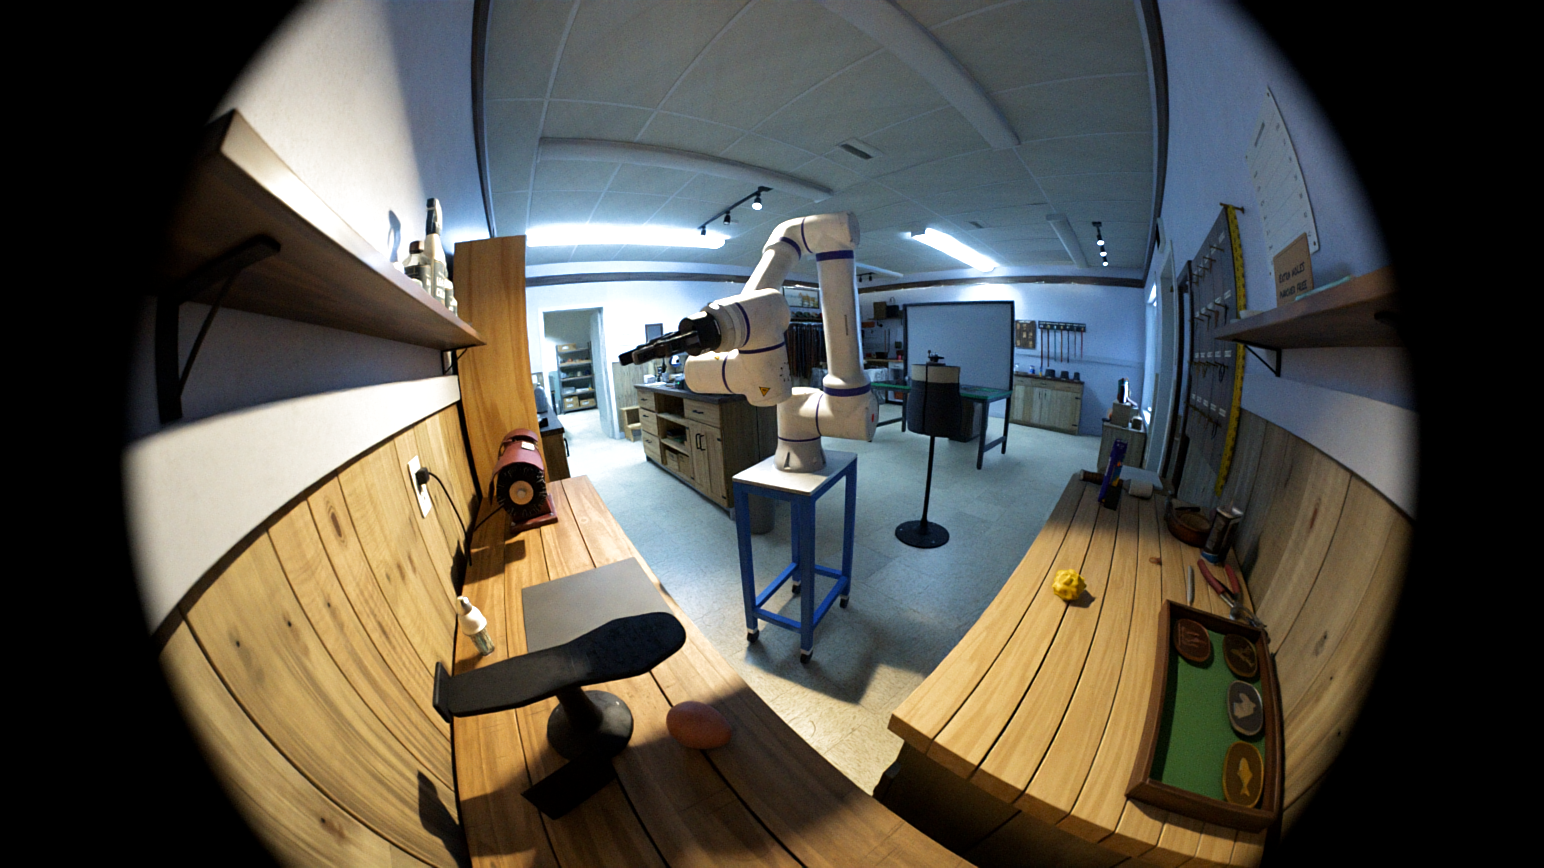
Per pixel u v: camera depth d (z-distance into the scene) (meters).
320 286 0.120
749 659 1.387
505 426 1.104
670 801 0.255
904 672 1.241
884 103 1.423
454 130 0.585
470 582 0.601
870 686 1.197
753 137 1.879
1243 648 0.144
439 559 0.538
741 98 1.424
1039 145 1.459
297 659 0.081
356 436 0.271
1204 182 0.391
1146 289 2.944
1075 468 3.194
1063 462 3.408
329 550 0.184
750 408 2.608
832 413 1.182
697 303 5.688
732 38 0.924
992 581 1.721
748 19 0.804
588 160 1.773
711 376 0.785
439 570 0.519
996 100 1.154
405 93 0.210
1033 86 0.924
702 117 1.587
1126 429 2.648
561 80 0.971
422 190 0.476
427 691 0.281
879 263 5.847
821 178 2.564
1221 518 0.321
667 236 3.874
